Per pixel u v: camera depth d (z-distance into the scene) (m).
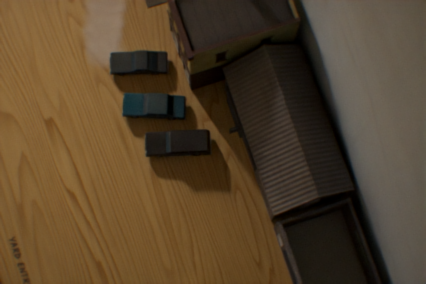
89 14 0.850
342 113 0.743
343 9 0.641
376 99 0.631
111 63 0.830
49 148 0.822
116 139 0.825
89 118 0.829
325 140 0.760
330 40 0.706
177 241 0.805
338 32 0.675
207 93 0.835
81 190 0.814
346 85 0.701
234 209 0.812
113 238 0.805
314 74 0.800
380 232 0.743
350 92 0.696
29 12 0.850
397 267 0.724
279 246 0.805
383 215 0.716
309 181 0.734
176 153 0.811
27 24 0.847
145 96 0.820
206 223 0.809
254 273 0.800
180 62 0.841
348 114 0.724
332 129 0.799
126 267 0.800
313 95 0.772
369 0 0.575
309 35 0.771
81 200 0.812
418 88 0.535
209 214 0.811
